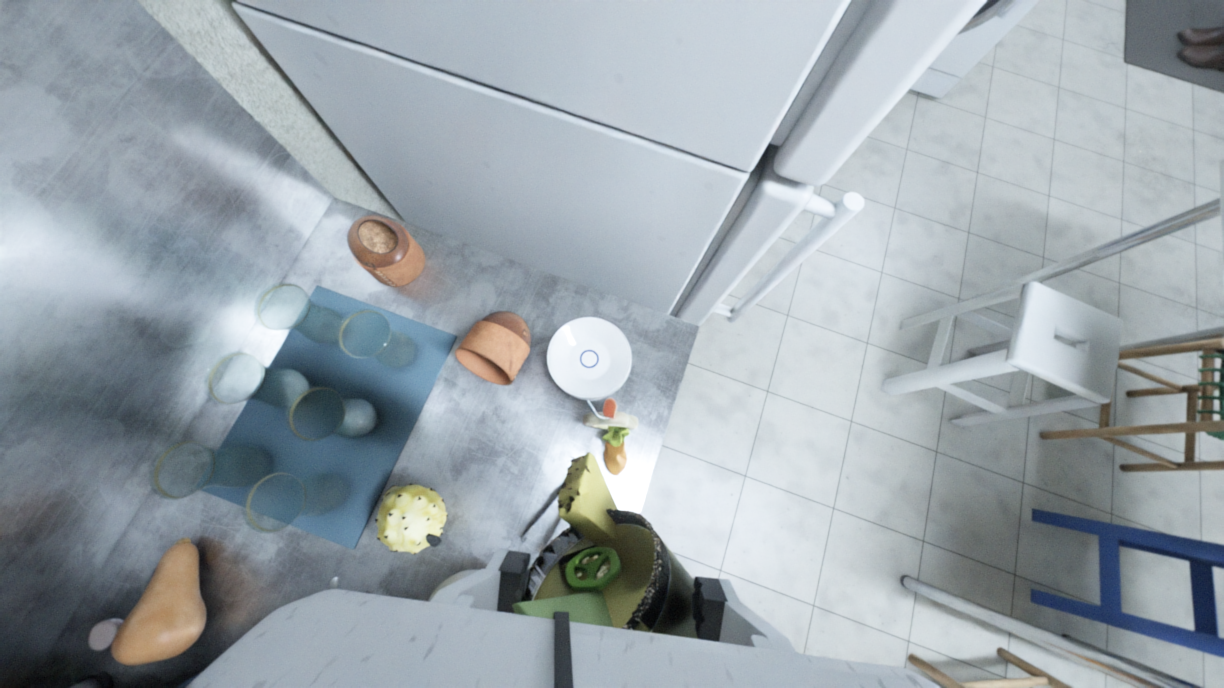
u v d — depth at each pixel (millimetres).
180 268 418
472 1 279
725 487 1322
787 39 234
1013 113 1765
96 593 441
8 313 315
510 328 466
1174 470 1267
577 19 266
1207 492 1392
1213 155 1759
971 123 1740
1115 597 1099
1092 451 1409
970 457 1384
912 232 1593
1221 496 1391
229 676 87
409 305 538
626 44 270
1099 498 1370
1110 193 1684
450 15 295
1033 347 1014
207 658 431
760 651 112
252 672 88
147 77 344
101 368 384
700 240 451
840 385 1425
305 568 457
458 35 309
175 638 393
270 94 451
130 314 391
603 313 548
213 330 473
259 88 438
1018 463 1386
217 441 485
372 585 456
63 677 422
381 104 421
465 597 130
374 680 90
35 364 340
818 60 249
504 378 501
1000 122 1749
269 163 468
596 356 513
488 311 541
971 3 193
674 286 580
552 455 499
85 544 423
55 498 385
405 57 350
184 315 437
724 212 394
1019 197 1657
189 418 483
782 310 1485
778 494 1324
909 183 1649
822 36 227
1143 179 1709
